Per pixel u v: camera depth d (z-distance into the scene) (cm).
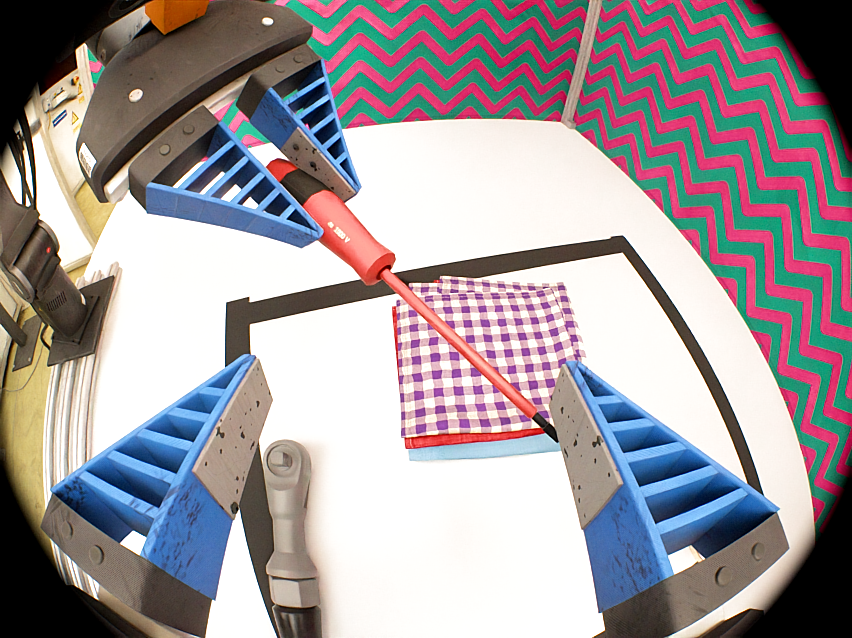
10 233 14.0
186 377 30.1
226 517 6.2
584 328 36.9
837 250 18.7
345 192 15.2
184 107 9.4
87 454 21.7
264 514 23.6
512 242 44.2
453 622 19.4
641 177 56.5
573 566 22.2
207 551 5.0
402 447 28.5
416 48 51.4
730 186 37.1
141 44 6.6
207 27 8.6
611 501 5.7
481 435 28.1
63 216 102.4
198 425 6.6
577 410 7.8
